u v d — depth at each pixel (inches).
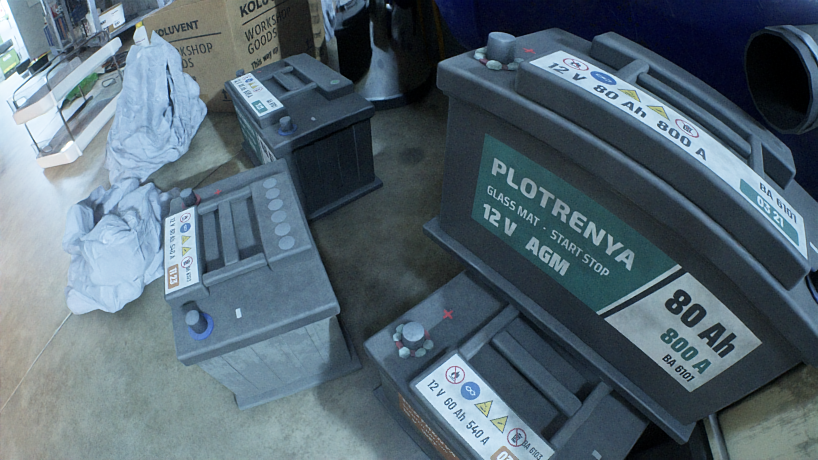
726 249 4.88
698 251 5.50
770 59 5.95
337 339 15.18
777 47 5.54
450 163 10.67
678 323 6.82
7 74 151.07
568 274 9.26
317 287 13.08
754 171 4.96
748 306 4.91
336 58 29.10
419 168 27.36
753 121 6.56
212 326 11.87
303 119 20.20
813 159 8.38
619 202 6.86
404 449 15.11
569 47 9.74
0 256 21.92
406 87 31.99
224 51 28.27
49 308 18.69
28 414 12.72
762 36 5.27
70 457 11.91
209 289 12.95
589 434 9.32
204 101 33.63
